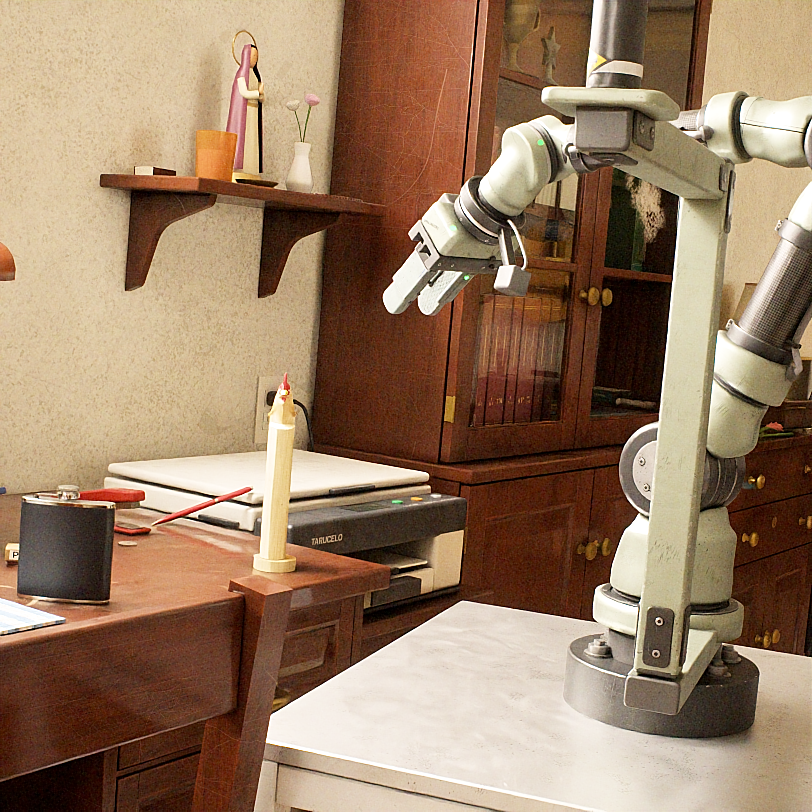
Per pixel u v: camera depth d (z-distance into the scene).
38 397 1.978
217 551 1.662
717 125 1.160
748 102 1.156
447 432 2.314
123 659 0.878
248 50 2.128
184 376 2.218
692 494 0.985
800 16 4.245
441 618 1.497
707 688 1.152
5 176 1.883
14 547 1.500
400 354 2.362
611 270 2.721
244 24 2.231
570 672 1.218
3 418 1.931
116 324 2.084
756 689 1.199
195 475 1.964
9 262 1.630
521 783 1.016
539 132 1.280
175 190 1.941
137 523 1.794
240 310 2.308
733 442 1.162
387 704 1.179
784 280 1.131
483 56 2.253
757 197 4.127
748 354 1.140
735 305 4.085
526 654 1.378
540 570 2.525
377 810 1.036
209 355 2.260
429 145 2.315
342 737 1.085
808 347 3.798
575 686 1.206
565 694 1.229
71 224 1.989
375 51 2.373
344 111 2.415
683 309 0.979
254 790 1.008
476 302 2.324
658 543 0.995
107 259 2.053
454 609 1.543
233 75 2.225
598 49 0.708
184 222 2.176
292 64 2.339
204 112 2.182
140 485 1.969
